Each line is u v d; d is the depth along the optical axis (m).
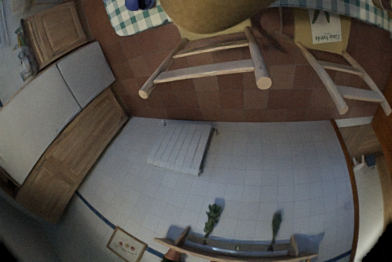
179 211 0.885
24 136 0.577
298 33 0.473
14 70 0.683
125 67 1.581
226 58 1.143
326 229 0.302
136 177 1.243
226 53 1.115
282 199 0.715
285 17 0.751
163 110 1.837
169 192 1.051
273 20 0.806
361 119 0.795
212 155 1.282
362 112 0.753
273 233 0.499
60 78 0.988
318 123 1.103
